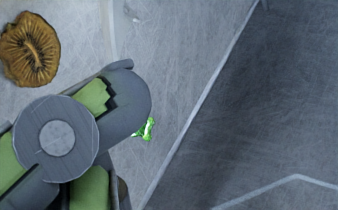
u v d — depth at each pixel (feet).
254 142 2.334
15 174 0.230
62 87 0.751
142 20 0.907
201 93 1.241
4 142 0.240
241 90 2.599
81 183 0.293
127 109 0.270
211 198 2.221
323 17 2.716
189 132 2.551
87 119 0.253
